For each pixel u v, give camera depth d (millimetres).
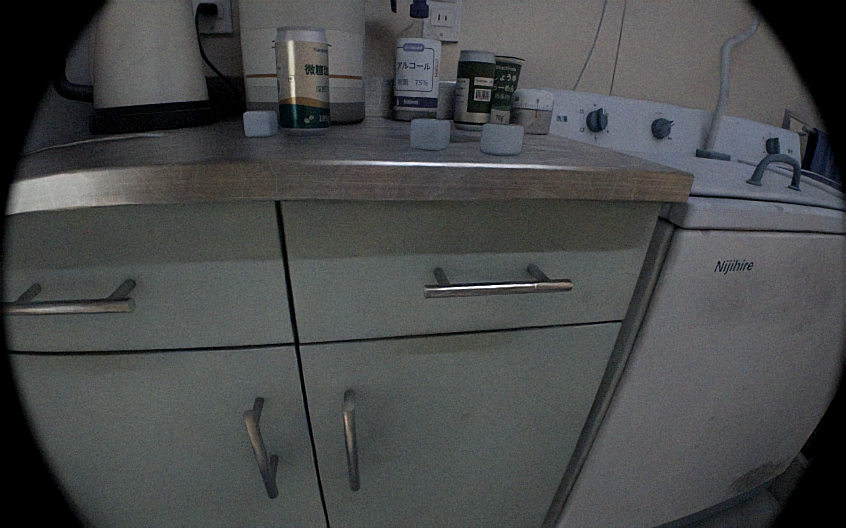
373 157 277
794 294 452
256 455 360
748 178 484
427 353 394
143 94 412
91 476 394
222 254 304
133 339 323
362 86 525
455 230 334
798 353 528
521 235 349
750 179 441
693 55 743
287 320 344
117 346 323
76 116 511
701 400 515
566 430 506
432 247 337
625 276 396
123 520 442
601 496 589
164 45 409
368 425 428
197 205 282
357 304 350
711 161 626
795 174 447
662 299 399
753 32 672
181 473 414
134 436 375
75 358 319
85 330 309
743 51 753
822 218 398
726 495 749
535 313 396
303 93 355
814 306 480
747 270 407
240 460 419
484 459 501
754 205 369
